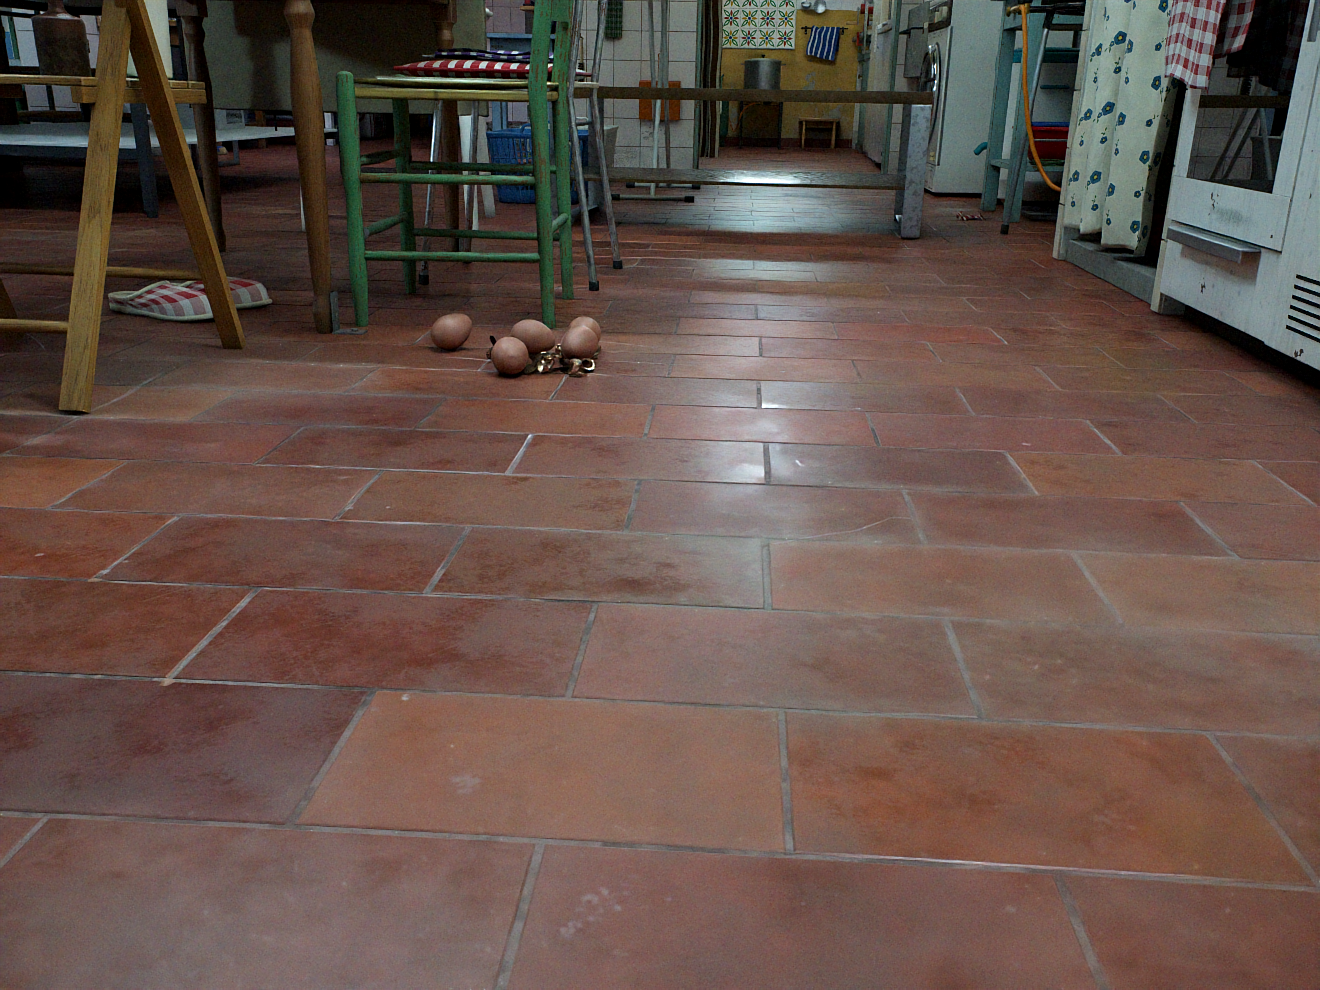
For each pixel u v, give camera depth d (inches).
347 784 30.07
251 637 37.94
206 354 77.08
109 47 64.45
